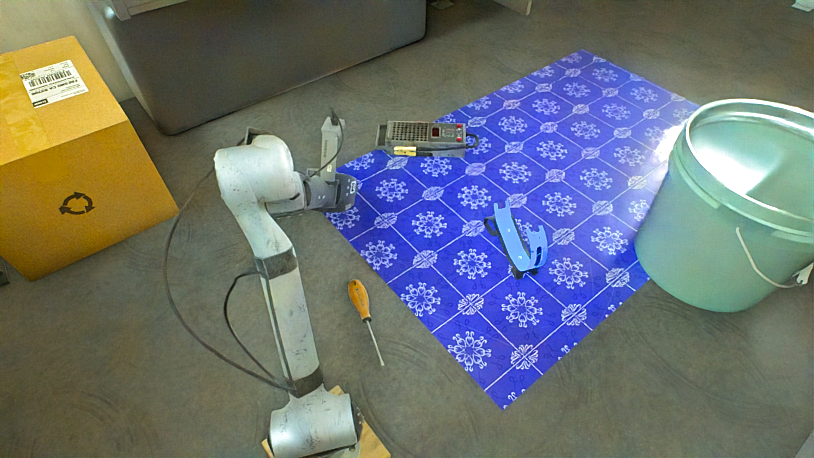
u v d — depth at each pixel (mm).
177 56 1080
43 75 927
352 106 1300
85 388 769
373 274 923
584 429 729
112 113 845
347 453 674
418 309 870
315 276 919
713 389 773
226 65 1167
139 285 903
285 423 587
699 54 1500
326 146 873
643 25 1631
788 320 859
